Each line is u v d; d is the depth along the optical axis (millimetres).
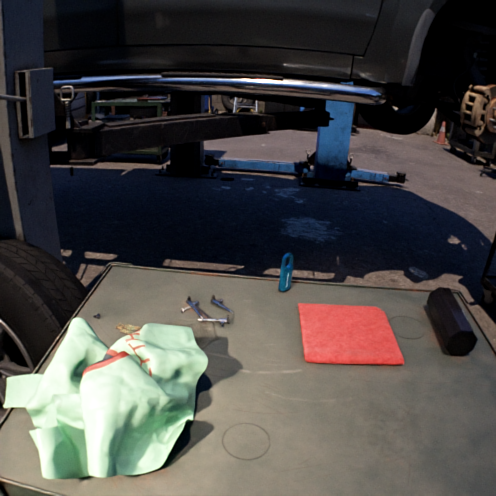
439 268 2665
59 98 1204
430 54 1895
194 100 3930
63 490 350
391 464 403
